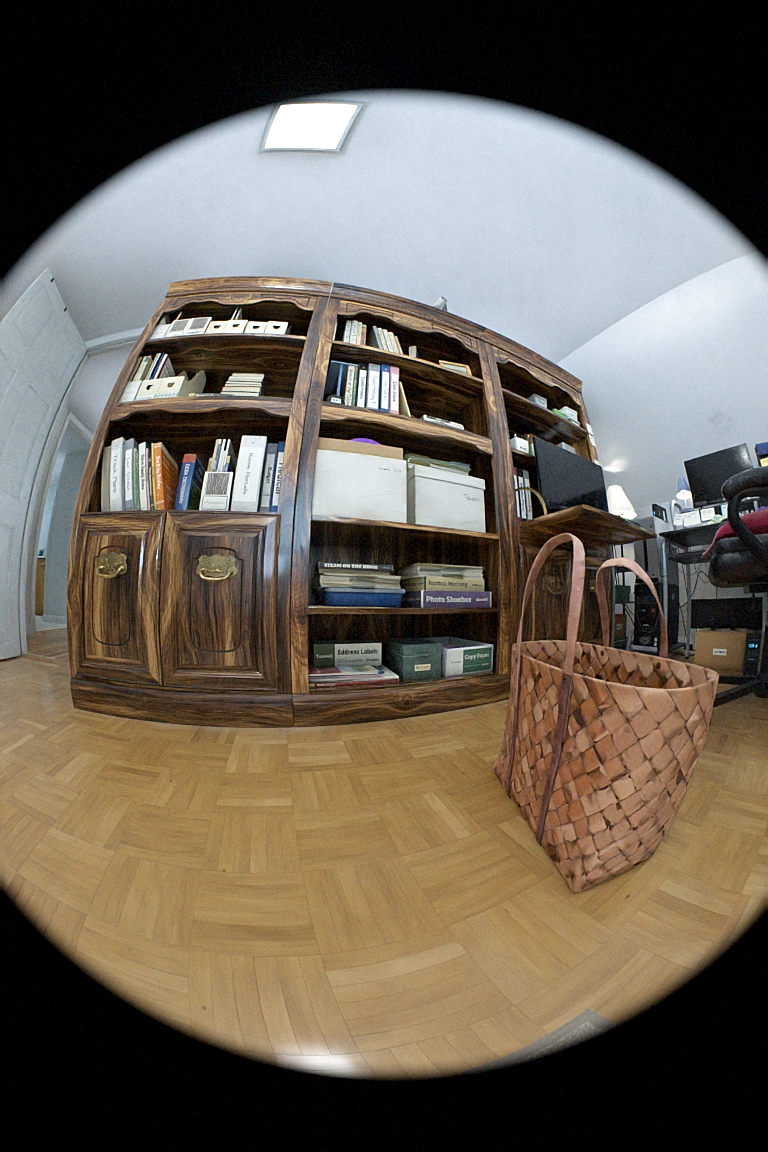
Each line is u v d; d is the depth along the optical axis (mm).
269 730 787
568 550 1278
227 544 789
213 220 467
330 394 1297
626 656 414
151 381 722
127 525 675
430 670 1060
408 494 1150
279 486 954
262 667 808
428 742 765
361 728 860
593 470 1312
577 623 331
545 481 1173
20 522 739
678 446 1382
